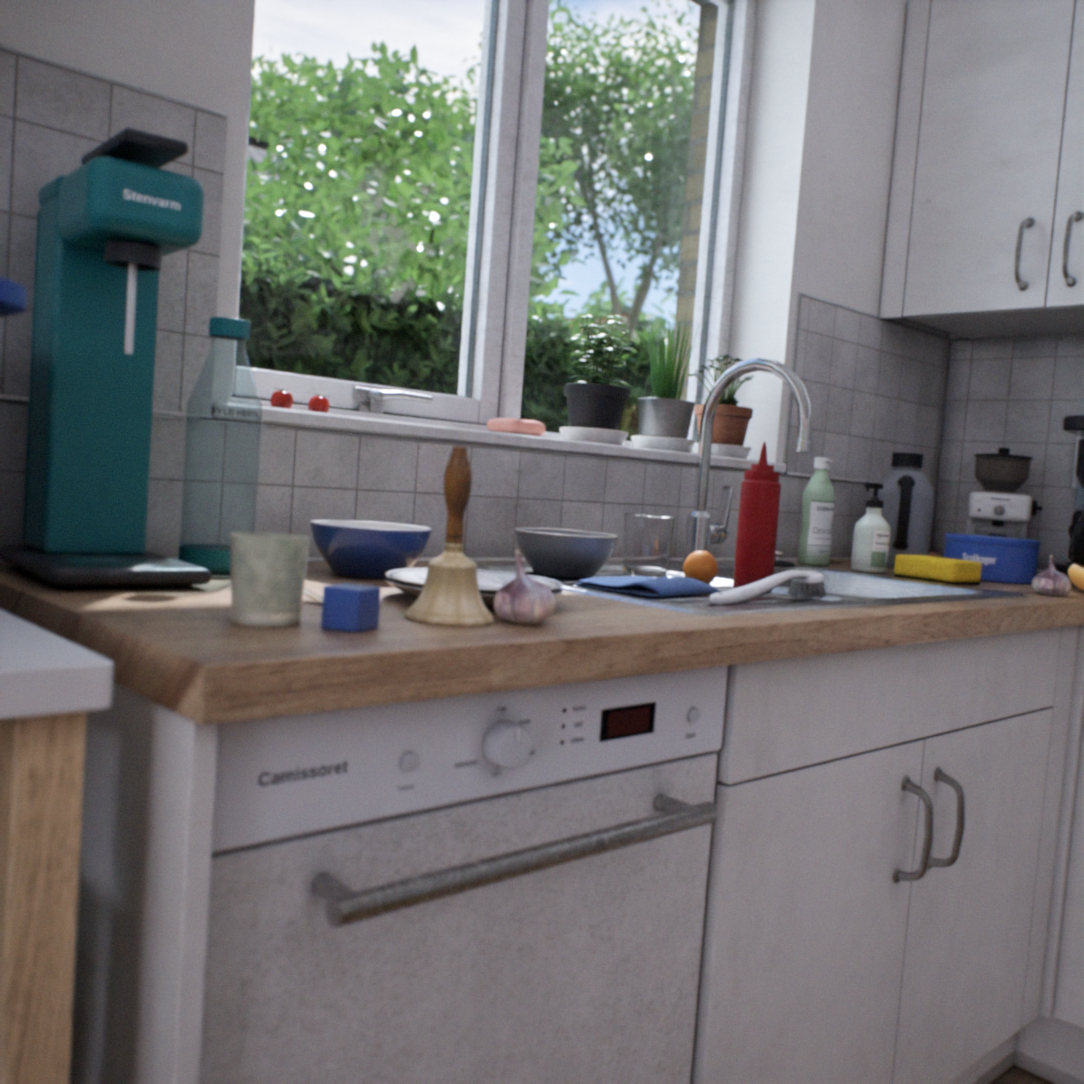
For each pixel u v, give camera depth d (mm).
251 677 700
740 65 2187
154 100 1224
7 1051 664
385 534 1225
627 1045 1086
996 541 1977
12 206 1132
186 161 1256
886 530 1989
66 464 1073
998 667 1601
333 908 760
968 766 1561
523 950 969
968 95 2224
